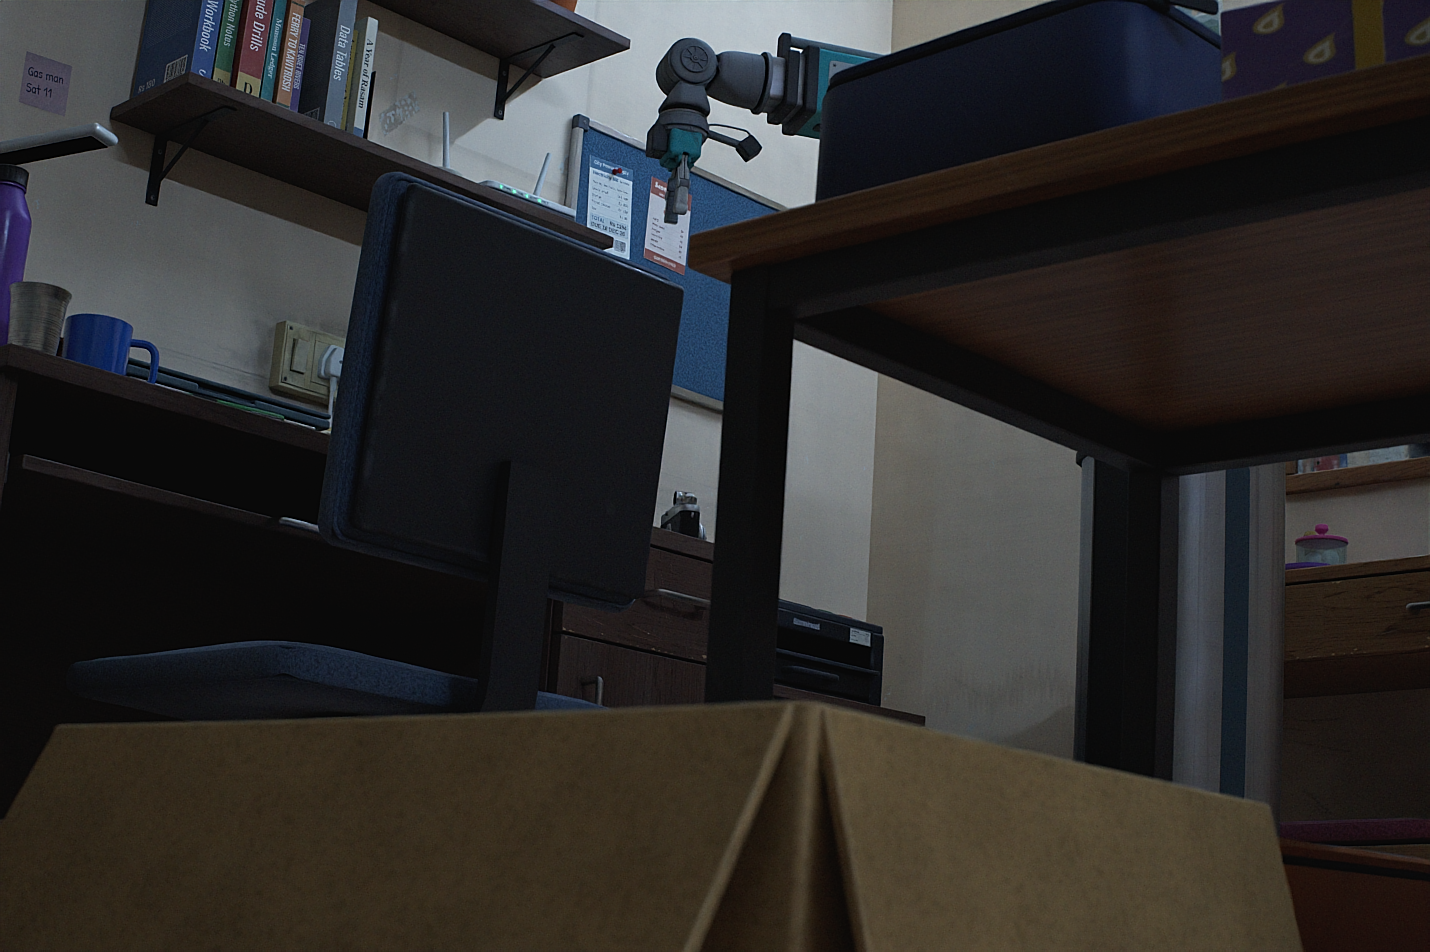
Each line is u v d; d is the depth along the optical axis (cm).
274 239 313.3
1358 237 103.4
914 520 400.5
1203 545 269.3
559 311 218.5
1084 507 291.9
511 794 58.3
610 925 52.6
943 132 109.9
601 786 56.5
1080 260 109.9
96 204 290.9
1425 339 118.0
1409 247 104.2
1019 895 58.9
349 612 300.8
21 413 235.8
